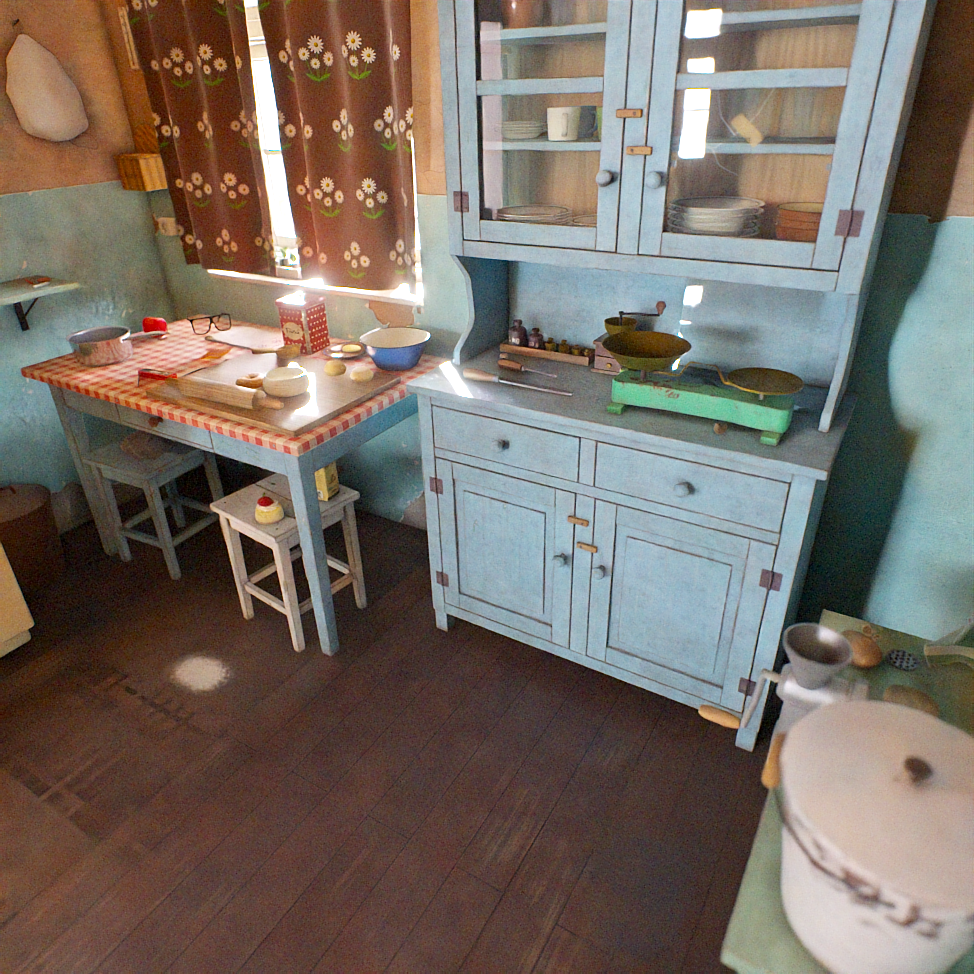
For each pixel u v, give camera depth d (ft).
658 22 4.545
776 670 6.010
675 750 6.034
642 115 4.830
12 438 8.509
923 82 4.733
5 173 7.807
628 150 4.934
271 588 8.176
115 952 4.708
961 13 4.495
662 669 6.103
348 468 9.446
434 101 6.606
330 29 6.683
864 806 2.699
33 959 4.681
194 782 5.869
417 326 7.820
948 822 2.621
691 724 6.277
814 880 2.816
